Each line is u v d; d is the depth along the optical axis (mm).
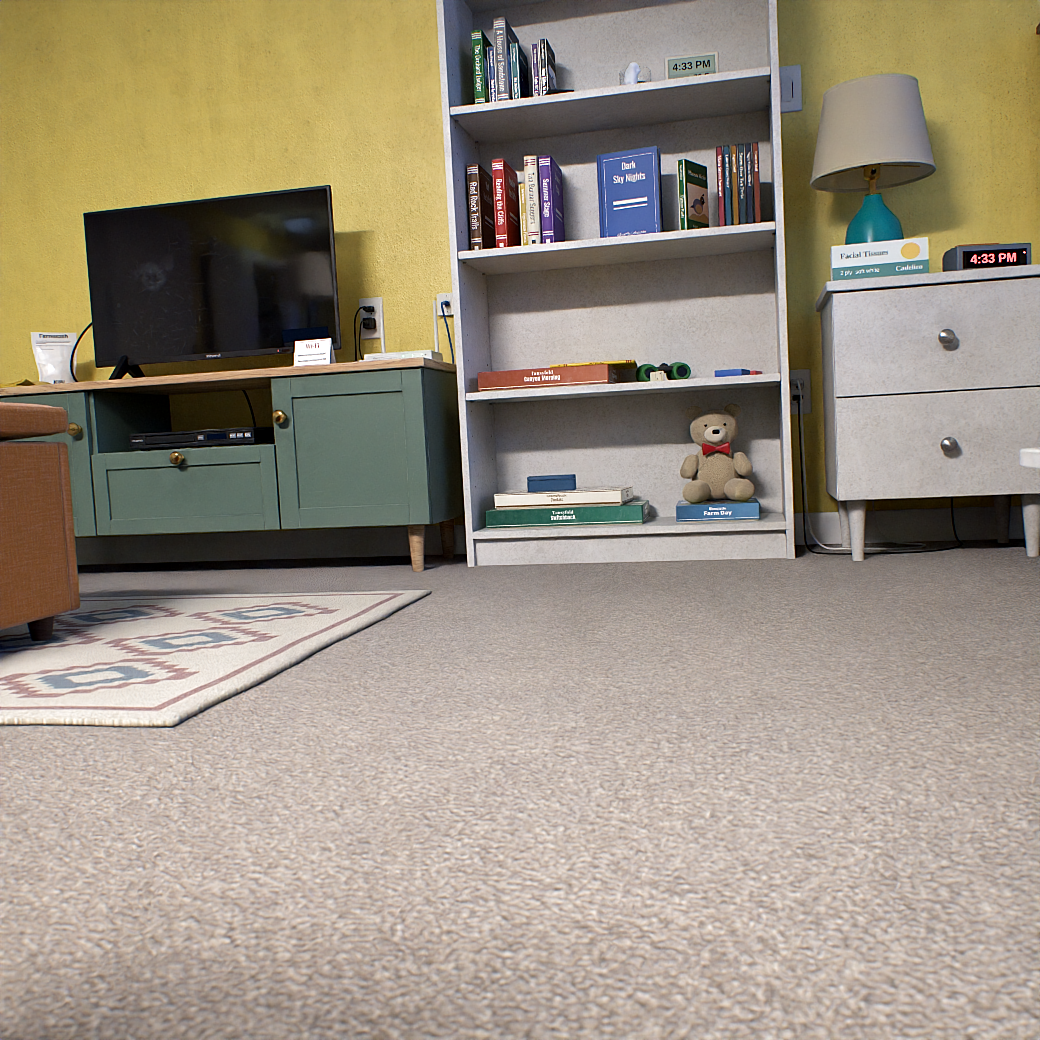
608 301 2750
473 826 830
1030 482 2189
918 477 2238
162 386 2655
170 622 1927
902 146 2309
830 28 2600
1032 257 2541
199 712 1251
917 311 2210
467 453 2579
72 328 3143
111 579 2740
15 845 841
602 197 2605
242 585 2466
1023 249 2262
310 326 2719
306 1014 565
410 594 2105
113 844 832
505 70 2585
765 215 2644
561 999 567
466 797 900
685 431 2734
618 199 2590
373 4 2853
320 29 2893
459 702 1234
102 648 1692
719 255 2677
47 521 1762
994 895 663
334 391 2505
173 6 2984
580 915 665
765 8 2602
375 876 743
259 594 2224
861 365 2244
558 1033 534
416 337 2905
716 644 1493
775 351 2666
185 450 2606
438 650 1555
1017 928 619
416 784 941
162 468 2633
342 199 2920
